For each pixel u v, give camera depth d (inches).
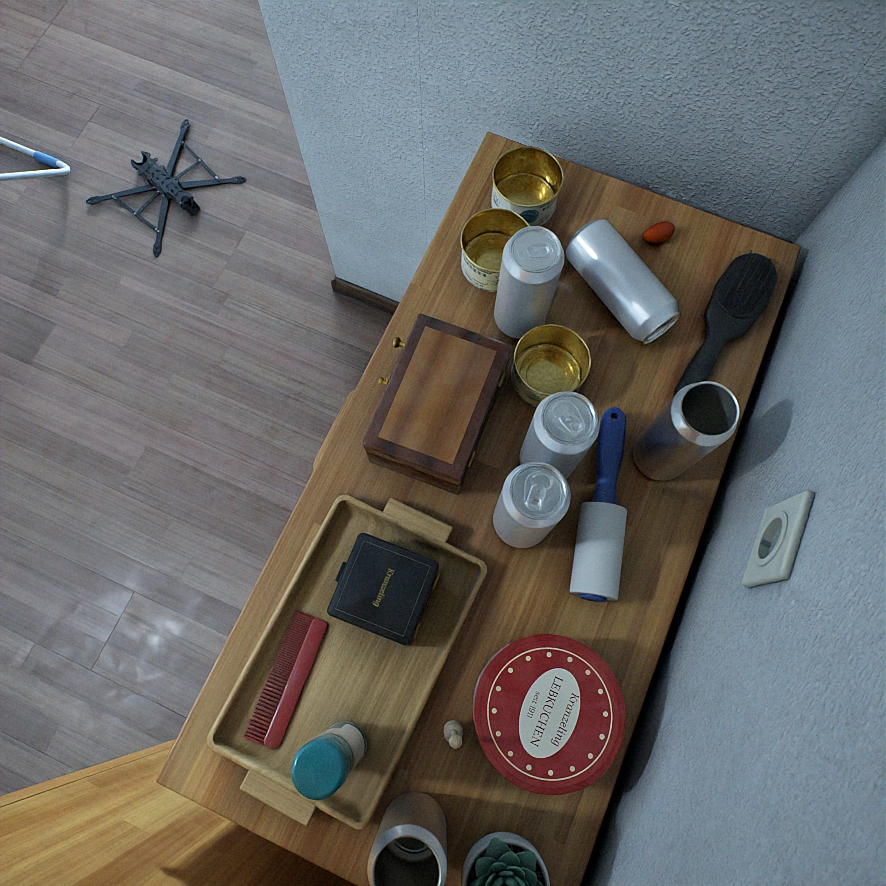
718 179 38.46
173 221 75.26
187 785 29.04
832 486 22.22
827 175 35.26
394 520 31.13
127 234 74.83
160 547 65.65
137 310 72.37
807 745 17.50
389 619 28.23
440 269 35.63
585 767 26.80
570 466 29.19
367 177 52.50
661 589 31.23
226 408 69.43
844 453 22.37
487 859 25.63
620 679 30.18
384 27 38.64
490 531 31.95
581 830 28.58
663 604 31.05
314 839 28.49
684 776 24.00
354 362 70.78
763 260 34.85
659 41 32.48
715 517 32.92
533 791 26.60
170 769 29.20
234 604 64.21
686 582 33.10
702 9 30.27
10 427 68.89
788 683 19.72
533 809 28.79
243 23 82.61
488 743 27.03
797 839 16.28
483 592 31.20
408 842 28.17
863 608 17.62
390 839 22.77
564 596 31.15
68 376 70.36
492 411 33.53
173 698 61.98
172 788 29.01
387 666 30.14
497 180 36.57
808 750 17.37
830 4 27.92
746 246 35.99
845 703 16.68
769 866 16.92
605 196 36.81
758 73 31.86
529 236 29.29
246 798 28.90
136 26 82.49
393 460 30.67
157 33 82.21
